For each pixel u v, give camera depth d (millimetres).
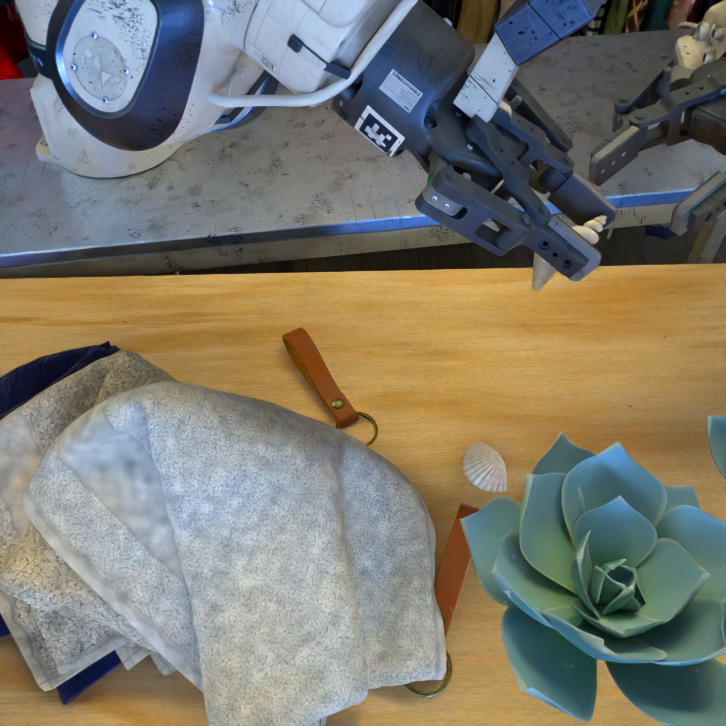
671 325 630
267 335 628
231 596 412
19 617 429
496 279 674
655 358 604
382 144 383
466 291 663
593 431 554
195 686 430
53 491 419
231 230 711
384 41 334
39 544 409
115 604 405
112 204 743
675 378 589
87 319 644
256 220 722
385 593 448
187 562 419
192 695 426
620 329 628
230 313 647
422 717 417
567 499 292
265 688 387
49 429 479
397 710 419
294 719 379
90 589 405
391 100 359
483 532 292
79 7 356
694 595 257
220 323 639
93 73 372
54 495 418
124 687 430
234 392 585
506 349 613
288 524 423
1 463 475
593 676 265
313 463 435
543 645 268
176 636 419
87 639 420
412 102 357
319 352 614
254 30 359
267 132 836
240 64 433
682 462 534
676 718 240
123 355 476
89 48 366
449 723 414
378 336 626
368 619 442
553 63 944
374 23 354
